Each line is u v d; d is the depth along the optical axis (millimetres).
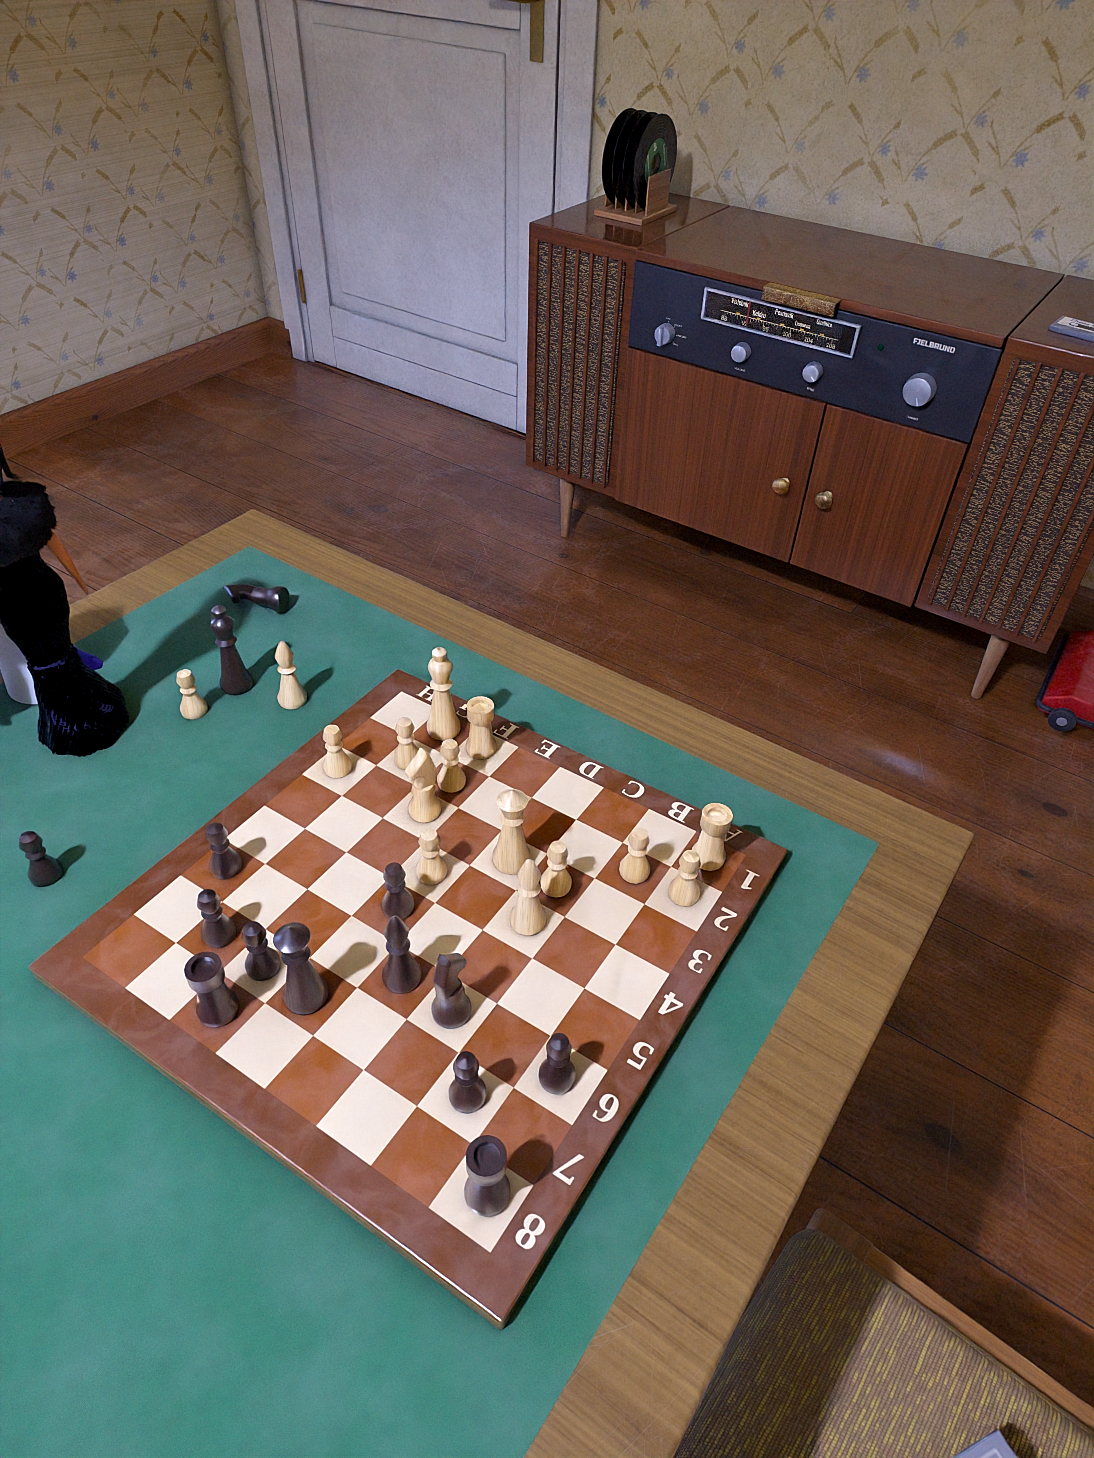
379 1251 535
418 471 2734
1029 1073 1434
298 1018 623
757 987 666
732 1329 514
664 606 2286
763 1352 765
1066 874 1719
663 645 2174
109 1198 551
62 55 2433
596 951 668
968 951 1590
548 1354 501
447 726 812
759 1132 592
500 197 2525
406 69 2480
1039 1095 1409
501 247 2605
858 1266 818
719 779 815
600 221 2029
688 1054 628
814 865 749
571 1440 475
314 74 2656
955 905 1659
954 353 1668
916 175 1954
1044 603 1816
